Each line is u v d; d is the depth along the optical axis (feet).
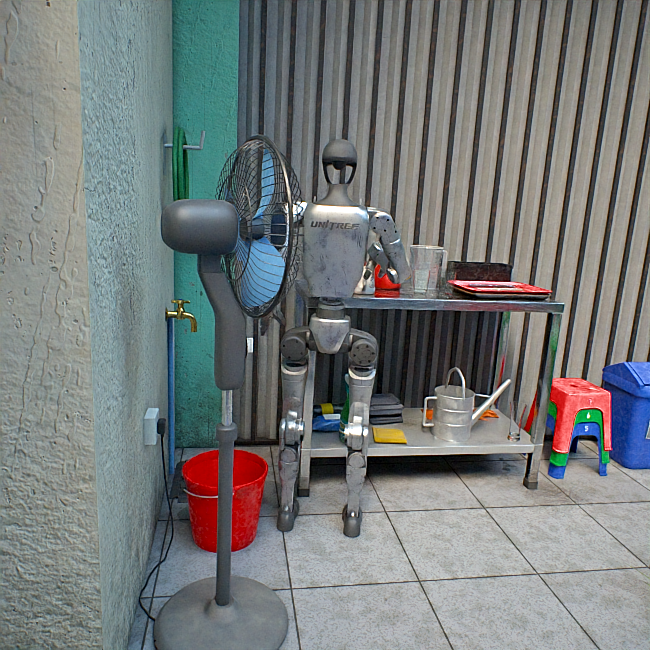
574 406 7.917
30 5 2.824
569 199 8.559
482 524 6.756
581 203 8.653
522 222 8.667
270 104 7.697
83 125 3.016
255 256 3.807
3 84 2.884
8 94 2.897
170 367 7.208
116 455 4.041
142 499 5.287
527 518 6.946
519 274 8.825
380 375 8.719
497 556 6.138
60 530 3.477
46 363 3.235
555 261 8.787
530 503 7.314
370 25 7.587
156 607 5.098
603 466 8.200
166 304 6.949
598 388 8.231
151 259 5.609
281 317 6.473
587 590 5.656
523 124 8.229
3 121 2.921
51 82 2.916
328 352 5.976
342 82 7.695
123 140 4.102
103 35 3.433
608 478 8.146
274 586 5.463
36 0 2.823
